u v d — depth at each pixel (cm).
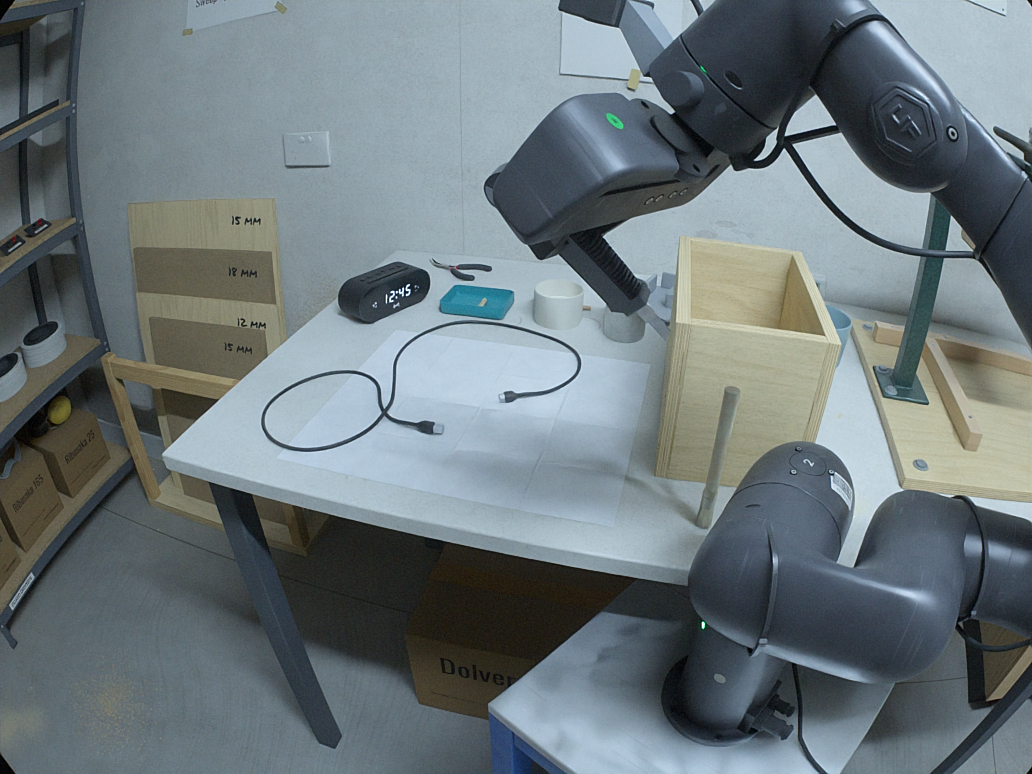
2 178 132.3
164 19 118.8
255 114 128.2
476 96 115.6
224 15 116.3
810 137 30.8
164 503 176.2
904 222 104.4
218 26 118.1
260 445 77.4
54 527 147.6
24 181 142.7
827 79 26.0
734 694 53.4
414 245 135.2
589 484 71.9
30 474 139.8
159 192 145.3
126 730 109.5
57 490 160.6
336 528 175.7
